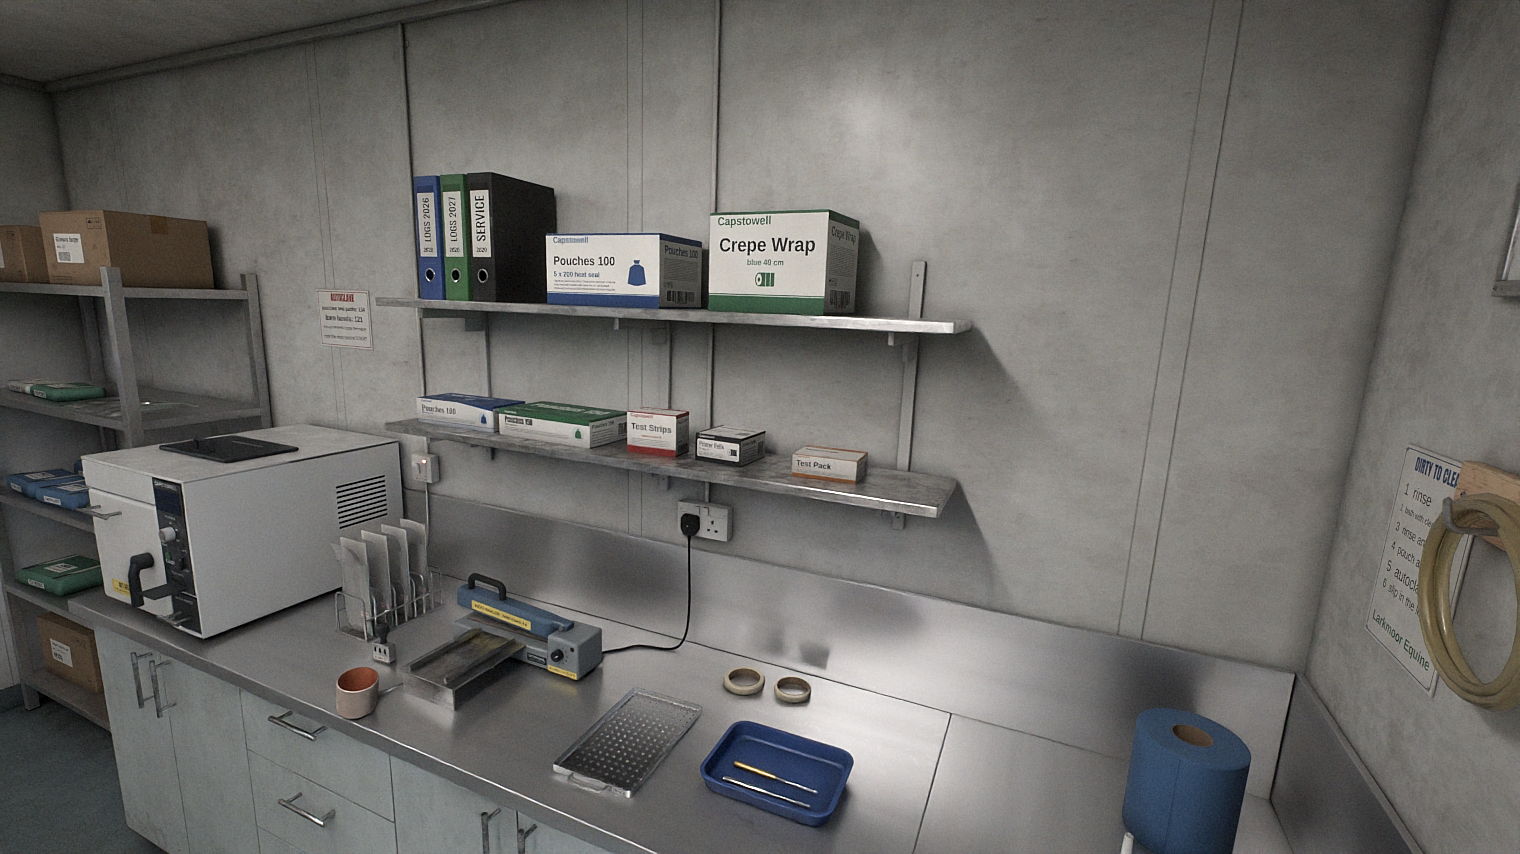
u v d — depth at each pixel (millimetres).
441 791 1419
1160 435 1290
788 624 1688
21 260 2351
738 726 1424
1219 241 1202
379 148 2032
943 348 1434
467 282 1640
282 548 1879
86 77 2581
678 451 1561
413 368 2126
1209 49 1164
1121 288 1278
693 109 1584
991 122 1324
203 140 2385
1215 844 1116
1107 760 1401
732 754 1373
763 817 1213
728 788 1248
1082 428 1346
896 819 1219
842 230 1336
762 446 1567
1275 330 1189
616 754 1361
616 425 1691
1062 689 1432
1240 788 1105
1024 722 1478
